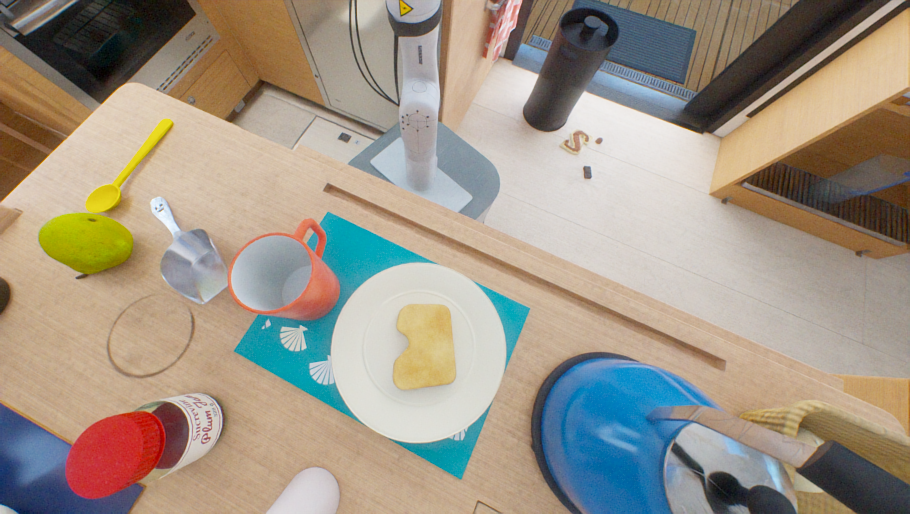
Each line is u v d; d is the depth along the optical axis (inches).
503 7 45.28
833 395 12.58
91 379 12.21
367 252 13.84
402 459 11.59
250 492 11.18
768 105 46.13
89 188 14.74
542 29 60.34
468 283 12.79
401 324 12.19
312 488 9.93
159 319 12.96
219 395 12.13
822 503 11.23
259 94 54.14
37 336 12.66
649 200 49.29
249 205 14.64
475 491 11.33
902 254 47.32
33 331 12.71
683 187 50.14
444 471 11.50
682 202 49.30
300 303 9.73
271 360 12.38
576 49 39.11
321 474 10.85
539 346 12.94
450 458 11.45
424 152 28.37
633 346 13.01
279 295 12.72
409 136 26.38
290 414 11.97
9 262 13.57
